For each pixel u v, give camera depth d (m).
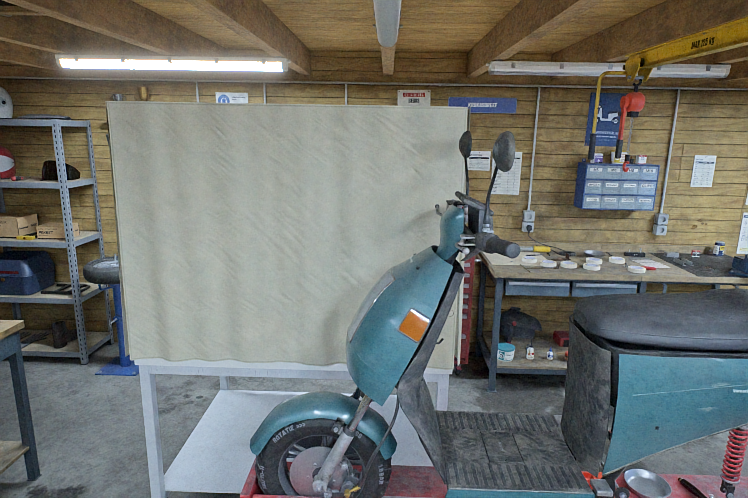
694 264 3.485
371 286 1.845
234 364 1.949
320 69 3.605
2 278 3.622
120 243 1.831
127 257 1.848
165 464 2.648
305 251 1.809
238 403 2.819
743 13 1.619
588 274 3.209
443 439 1.580
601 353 1.344
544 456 1.506
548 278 3.222
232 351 1.934
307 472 1.532
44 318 4.095
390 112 1.699
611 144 3.665
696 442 2.922
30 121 3.344
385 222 1.781
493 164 3.715
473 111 3.638
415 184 1.760
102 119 3.725
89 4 1.927
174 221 1.814
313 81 3.602
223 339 1.920
